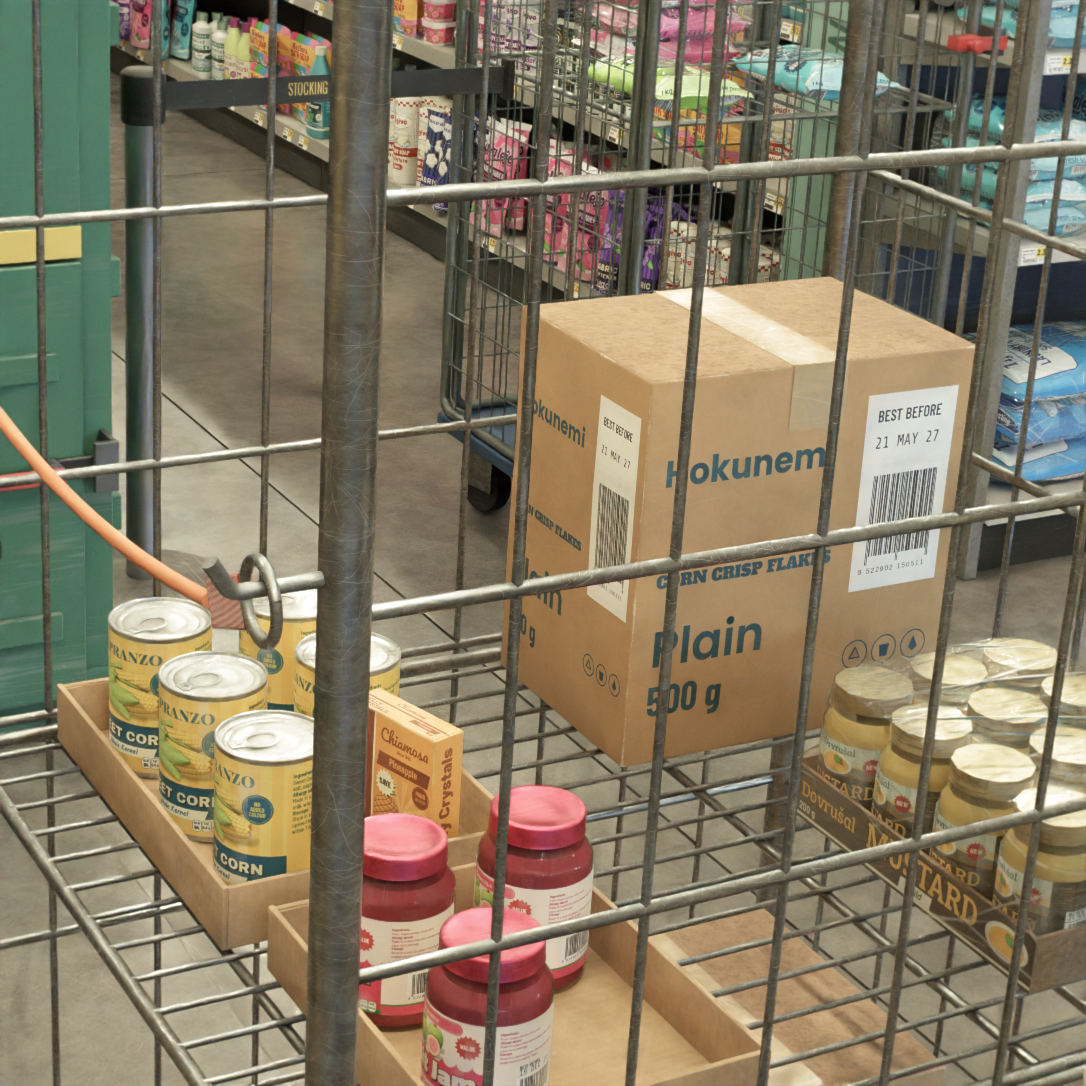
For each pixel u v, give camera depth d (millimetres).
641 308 1851
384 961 1427
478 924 1351
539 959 1331
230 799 1546
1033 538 4822
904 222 4799
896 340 1812
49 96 3454
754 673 1822
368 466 1048
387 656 1692
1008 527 1882
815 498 1790
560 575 1134
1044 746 1340
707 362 1733
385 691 1643
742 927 2154
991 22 4535
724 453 1735
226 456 1814
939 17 4703
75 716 1737
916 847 1314
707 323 1824
